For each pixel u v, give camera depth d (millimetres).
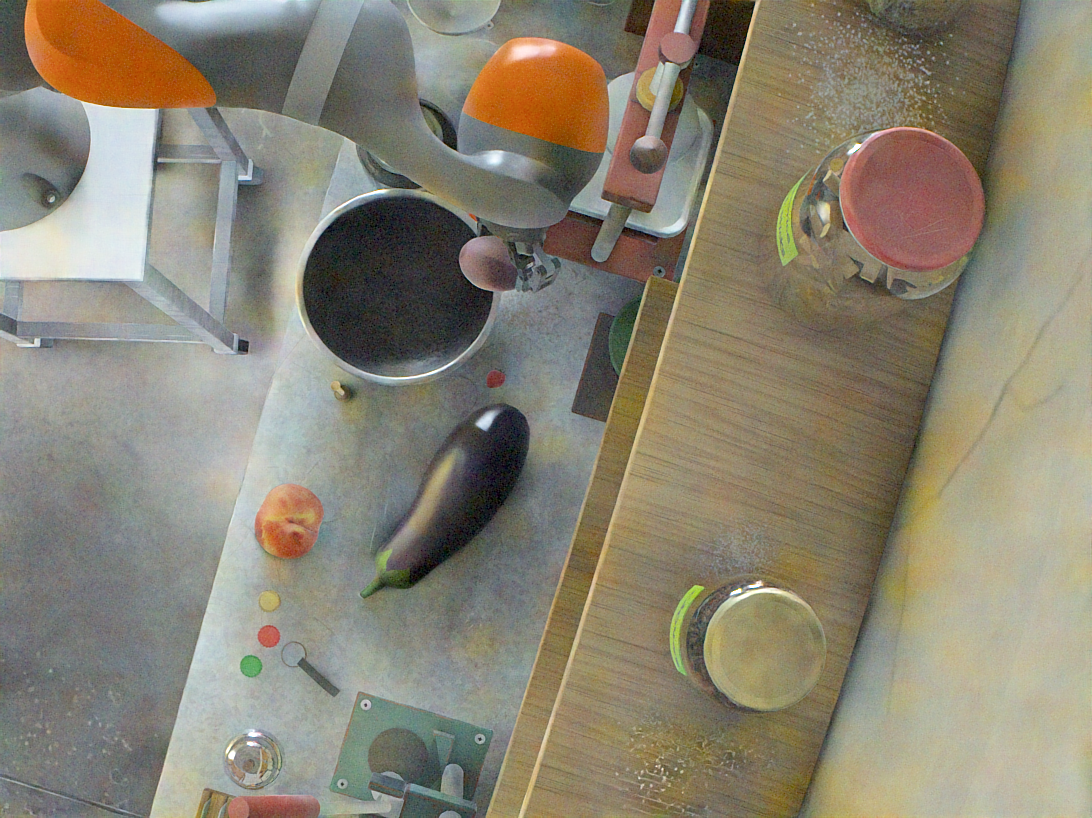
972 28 900
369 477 1846
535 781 1048
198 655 1914
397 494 1847
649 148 1187
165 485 2716
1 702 2832
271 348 2645
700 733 1028
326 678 1898
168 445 2701
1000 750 699
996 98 909
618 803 1044
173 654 2778
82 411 2704
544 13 1698
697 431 986
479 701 1888
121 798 2844
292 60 1112
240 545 1880
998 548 770
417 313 1791
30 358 2693
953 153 733
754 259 957
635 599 1015
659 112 1214
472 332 1751
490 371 1789
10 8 1197
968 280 934
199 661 1916
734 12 1510
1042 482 722
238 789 1944
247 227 2603
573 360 1789
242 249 2613
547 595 1852
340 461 1846
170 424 2692
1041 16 854
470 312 1761
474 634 1872
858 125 927
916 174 739
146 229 1805
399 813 1569
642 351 1298
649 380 1303
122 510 2734
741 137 940
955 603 824
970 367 892
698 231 958
